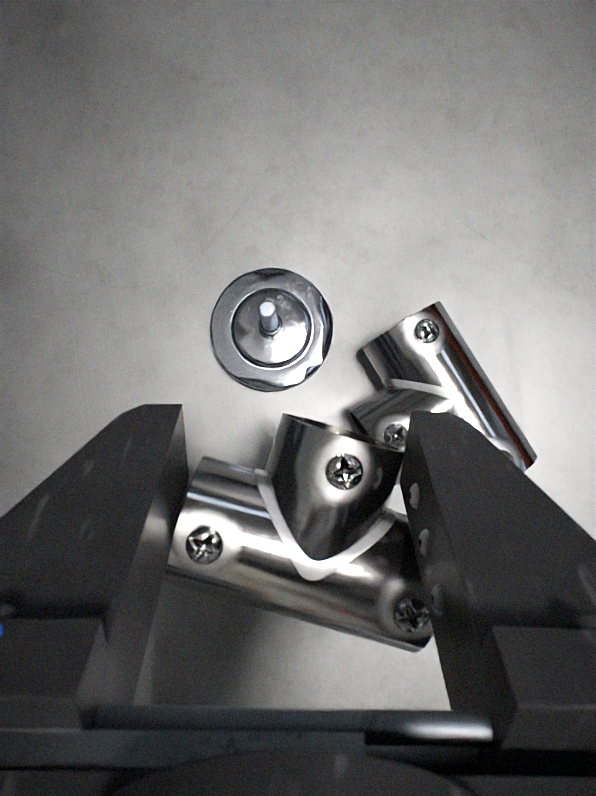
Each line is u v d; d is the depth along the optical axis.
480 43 0.259
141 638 0.117
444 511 0.122
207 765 0.066
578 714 0.082
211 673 0.241
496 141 0.256
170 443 0.140
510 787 0.078
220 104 0.256
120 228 0.252
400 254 0.252
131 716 0.089
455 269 0.252
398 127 0.256
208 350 0.249
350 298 0.251
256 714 0.090
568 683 0.084
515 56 0.258
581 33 0.259
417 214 0.253
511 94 0.257
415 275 0.252
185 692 0.240
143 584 0.117
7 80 0.256
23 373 0.248
